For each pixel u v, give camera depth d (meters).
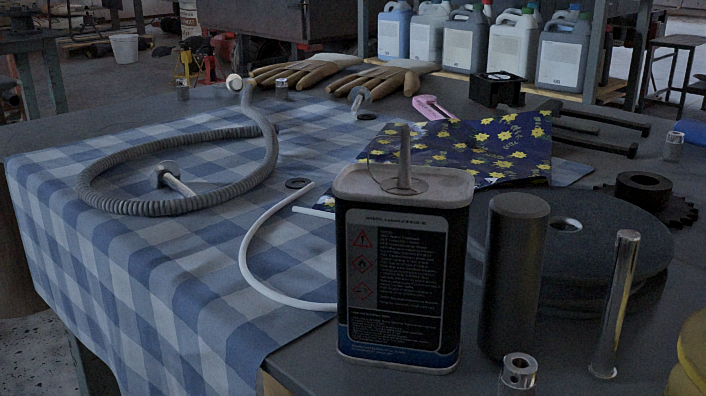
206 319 0.390
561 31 2.189
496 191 0.485
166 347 0.457
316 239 0.487
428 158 0.662
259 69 1.055
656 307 0.396
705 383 0.271
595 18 2.012
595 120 0.778
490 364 0.344
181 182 0.567
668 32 7.618
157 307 0.444
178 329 0.425
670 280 0.427
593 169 0.631
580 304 0.373
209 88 0.995
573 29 2.131
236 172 0.629
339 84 0.959
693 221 0.516
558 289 0.385
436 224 0.300
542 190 0.488
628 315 0.388
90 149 0.703
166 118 0.828
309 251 0.469
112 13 7.049
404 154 0.311
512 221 0.312
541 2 2.696
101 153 0.689
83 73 5.378
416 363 0.336
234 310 0.391
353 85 0.945
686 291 0.413
